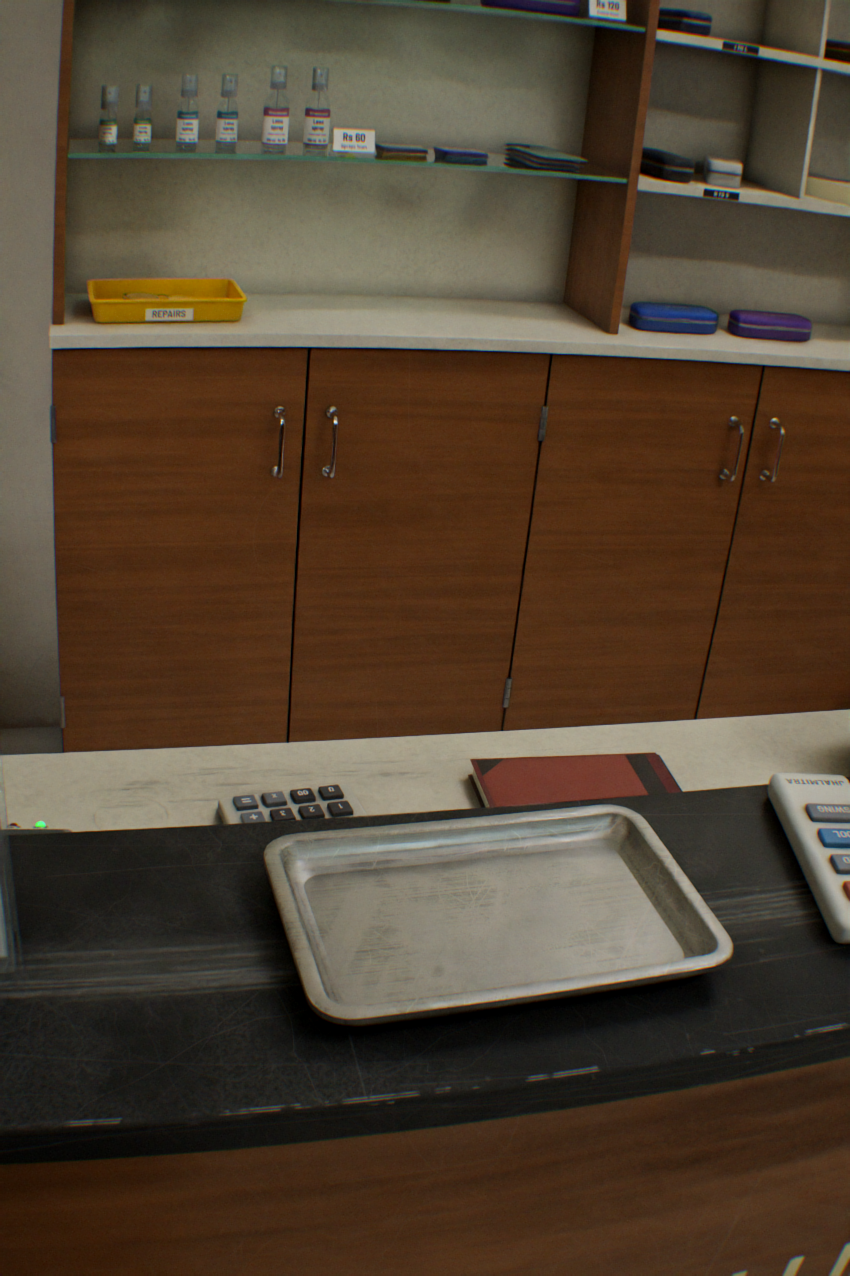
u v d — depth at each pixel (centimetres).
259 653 222.9
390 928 53.2
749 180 229.6
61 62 174.1
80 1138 42.5
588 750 114.7
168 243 213.2
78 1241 49.5
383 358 203.5
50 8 189.5
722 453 226.6
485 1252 56.2
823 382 224.7
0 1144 41.8
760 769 114.2
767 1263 63.6
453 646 231.7
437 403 209.4
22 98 195.6
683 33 198.0
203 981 49.7
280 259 219.5
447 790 107.1
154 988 49.0
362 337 200.0
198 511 208.0
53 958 49.8
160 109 201.8
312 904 54.1
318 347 200.3
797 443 229.4
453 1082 46.1
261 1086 45.0
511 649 235.0
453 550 222.7
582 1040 48.6
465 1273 56.7
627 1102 53.1
